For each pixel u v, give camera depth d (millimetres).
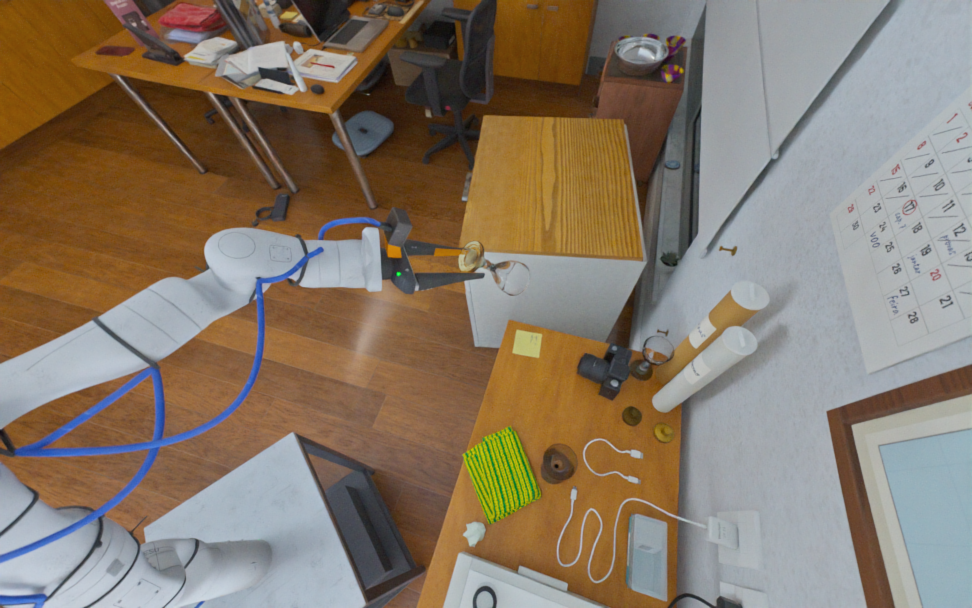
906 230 466
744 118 1018
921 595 358
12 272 2248
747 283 660
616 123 1555
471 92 2212
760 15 1113
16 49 2623
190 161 2589
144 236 2377
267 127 2967
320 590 826
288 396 1791
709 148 1264
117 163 2764
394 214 535
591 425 935
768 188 841
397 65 3103
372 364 1864
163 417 406
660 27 2834
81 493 1606
